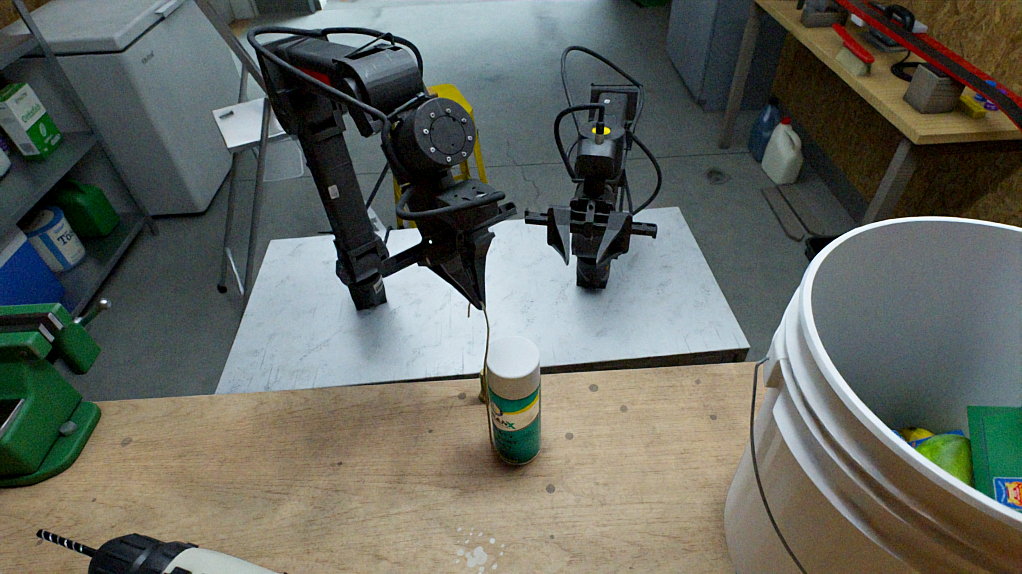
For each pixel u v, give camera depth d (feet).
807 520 1.501
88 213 7.552
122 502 2.310
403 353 3.006
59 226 7.114
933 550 1.194
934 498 1.118
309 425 2.549
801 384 1.366
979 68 5.929
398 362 2.963
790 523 1.584
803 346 1.406
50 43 6.869
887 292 1.819
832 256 1.585
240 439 2.508
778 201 8.522
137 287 7.670
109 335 7.035
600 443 2.435
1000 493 1.310
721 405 2.555
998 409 1.388
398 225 8.297
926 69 5.166
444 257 1.879
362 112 1.783
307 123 2.449
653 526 2.169
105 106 7.446
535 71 12.430
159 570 1.343
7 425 2.252
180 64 8.249
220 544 2.172
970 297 1.755
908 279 1.778
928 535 1.148
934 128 5.060
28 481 2.357
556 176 9.334
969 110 5.184
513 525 2.189
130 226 8.035
